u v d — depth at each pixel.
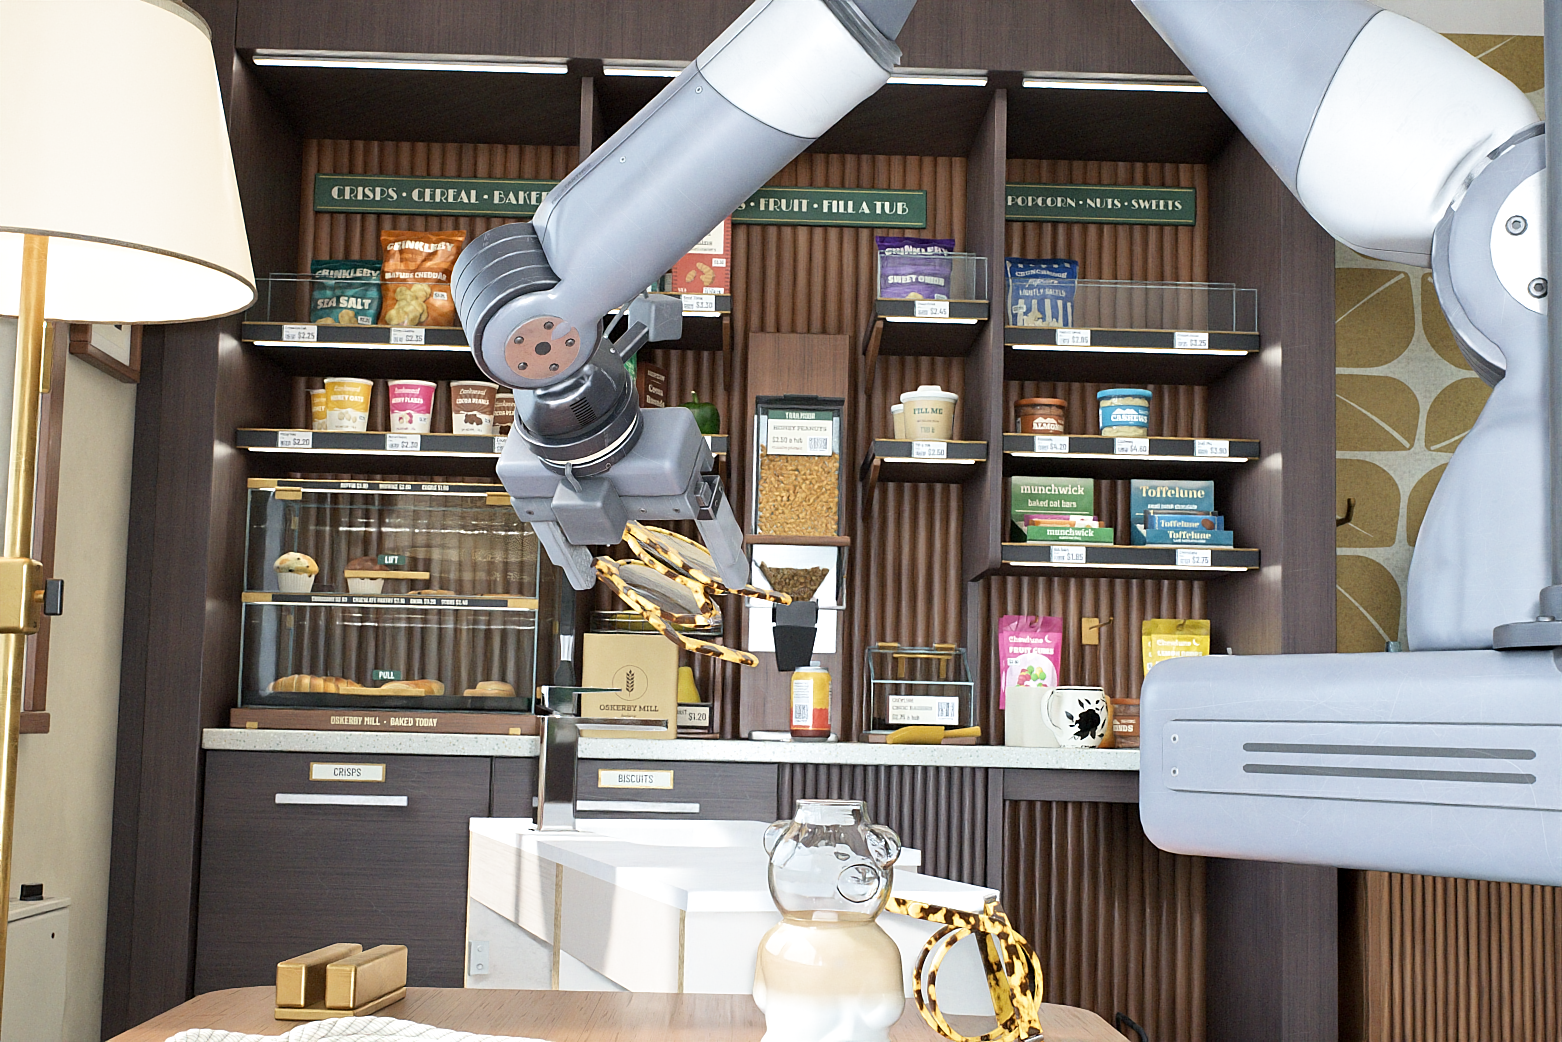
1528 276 0.826
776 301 3.832
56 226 1.710
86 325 2.971
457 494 3.386
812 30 0.989
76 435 3.016
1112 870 3.740
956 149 3.813
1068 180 3.865
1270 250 3.394
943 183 3.858
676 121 1.013
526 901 2.139
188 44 1.864
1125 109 3.546
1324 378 3.306
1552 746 0.666
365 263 3.774
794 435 3.508
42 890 2.726
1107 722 3.322
